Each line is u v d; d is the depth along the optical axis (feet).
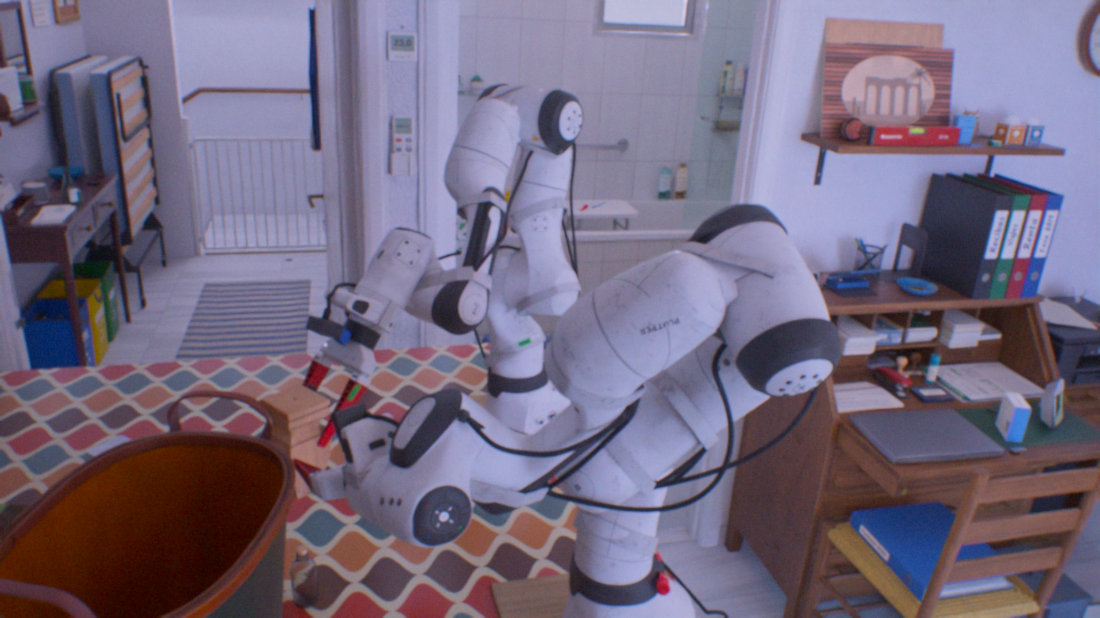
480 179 4.694
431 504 2.910
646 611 3.794
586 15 15.429
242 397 3.704
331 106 8.086
